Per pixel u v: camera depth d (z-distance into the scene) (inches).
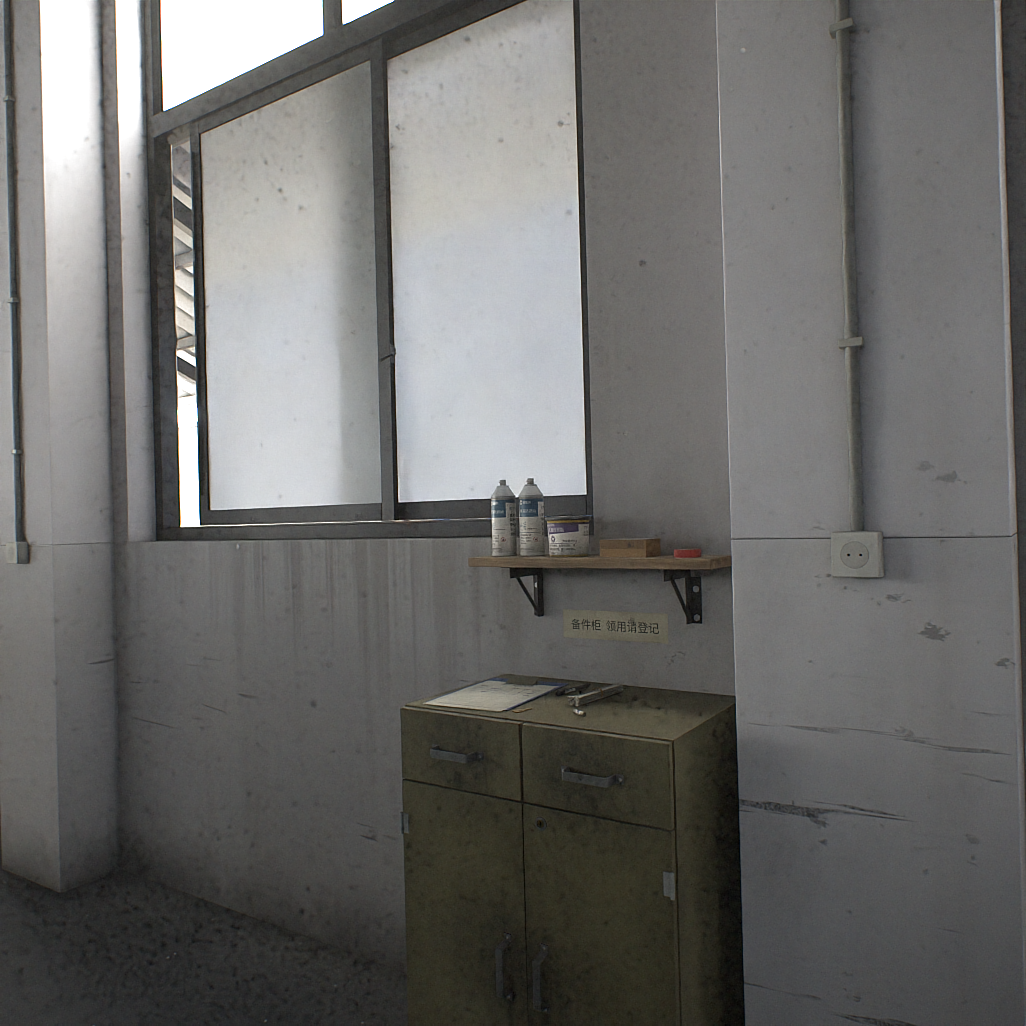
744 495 67.15
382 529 108.07
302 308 117.00
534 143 97.40
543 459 97.12
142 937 110.71
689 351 79.91
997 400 57.39
